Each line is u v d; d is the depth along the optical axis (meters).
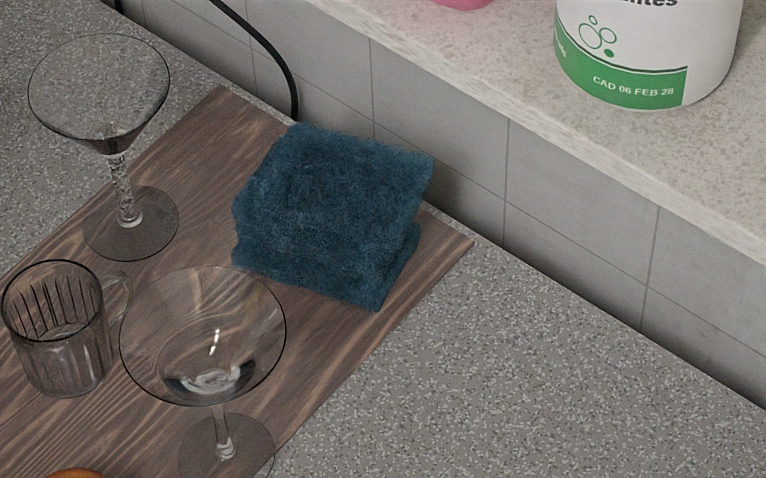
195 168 1.576
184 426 1.415
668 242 1.441
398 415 1.421
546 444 1.402
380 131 1.626
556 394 1.430
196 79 1.644
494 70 0.985
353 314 1.477
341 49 1.576
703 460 1.390
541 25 1.005
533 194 1.526
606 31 0.920
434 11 1.013
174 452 1.401
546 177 1.496
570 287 1.587
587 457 1.394
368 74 1.574
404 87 1.549
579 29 0.936
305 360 1.451
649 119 0.961
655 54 0.922
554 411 1.420
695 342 1.513
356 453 1.401
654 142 0.951
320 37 1.586
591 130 0.957
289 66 1.656
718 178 0.935
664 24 0.904
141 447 1.404
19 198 1.563
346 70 1.594
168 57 1.662
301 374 1.443
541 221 1.547
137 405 1.428
